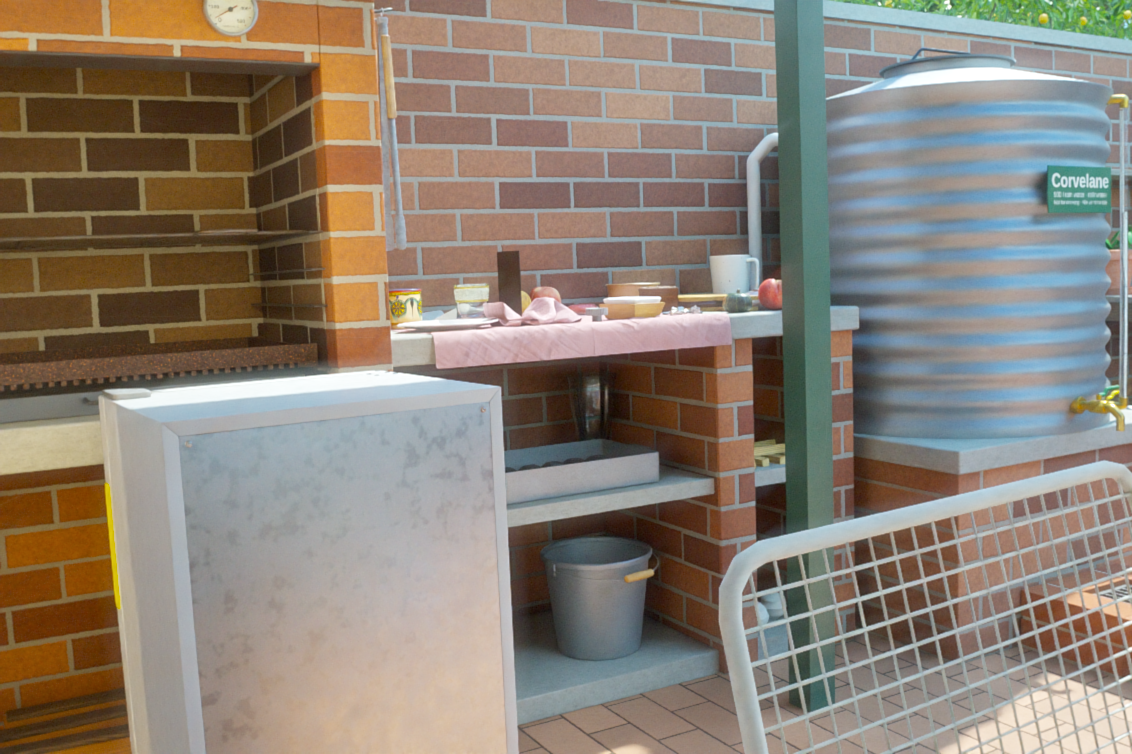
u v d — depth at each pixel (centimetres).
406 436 149.3
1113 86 414.6
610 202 308.8
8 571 229.8
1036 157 269.5
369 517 146.9
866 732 231.2
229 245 247.7
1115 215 419.9
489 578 157.8
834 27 344.4
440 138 282.8
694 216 323.0
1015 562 274.4
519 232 295.6
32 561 232.0
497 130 290.5
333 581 144.6
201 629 135.2
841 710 243.4
